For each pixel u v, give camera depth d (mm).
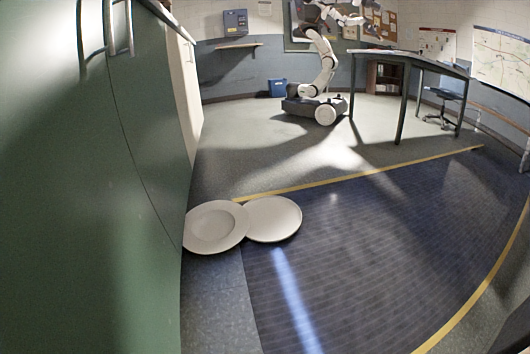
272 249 689
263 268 623
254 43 2538
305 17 1473
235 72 2972
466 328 284
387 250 627
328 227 758
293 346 399
